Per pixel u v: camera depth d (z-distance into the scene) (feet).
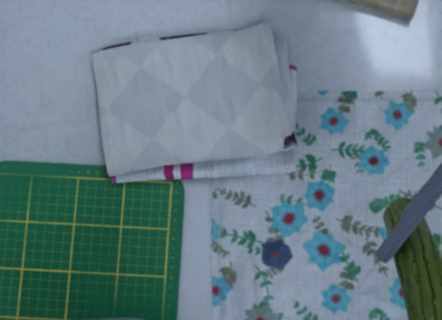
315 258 2.949
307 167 3.015
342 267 2.942
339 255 2.951
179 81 3.017
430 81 3.080
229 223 2.976
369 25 3.125
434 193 2.118
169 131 2.971
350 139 3.035
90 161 3.028
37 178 3.007
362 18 3.131
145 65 3.031
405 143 3.030
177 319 2.913
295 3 3.145
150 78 3.020
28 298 2.922
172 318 2.905
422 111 3.054
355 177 3.007
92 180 3.004
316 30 3.122
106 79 3.035
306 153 3.026
